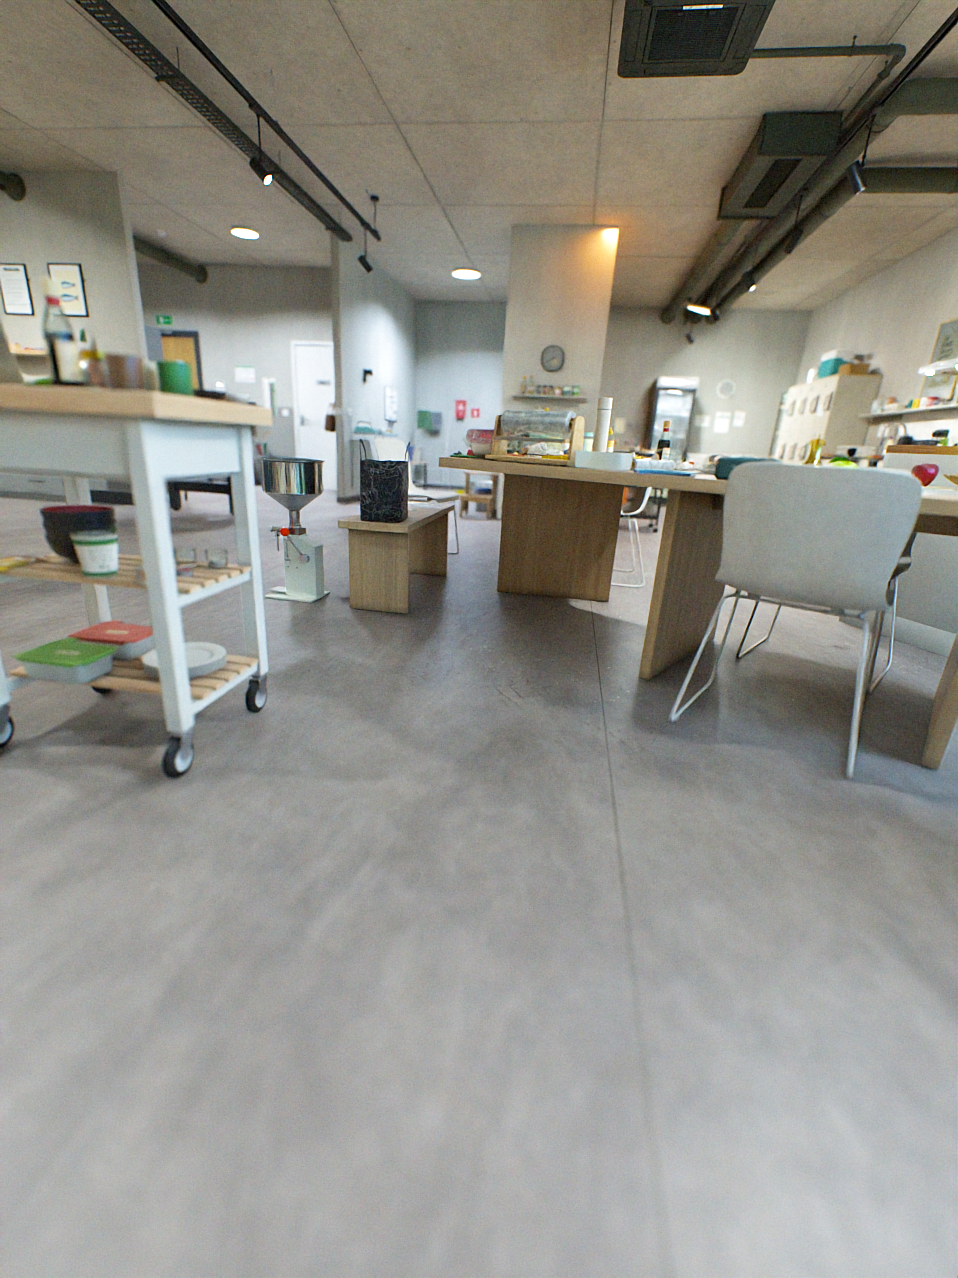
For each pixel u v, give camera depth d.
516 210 5.607
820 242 5.965
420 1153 0.696
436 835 1.258
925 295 5.793
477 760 1.565
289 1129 0.712
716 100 3.693
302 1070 0.779
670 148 4.305
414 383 9.825
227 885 1.086
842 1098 0.783
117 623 1.730
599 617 2.973
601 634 2.700
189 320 8.369
